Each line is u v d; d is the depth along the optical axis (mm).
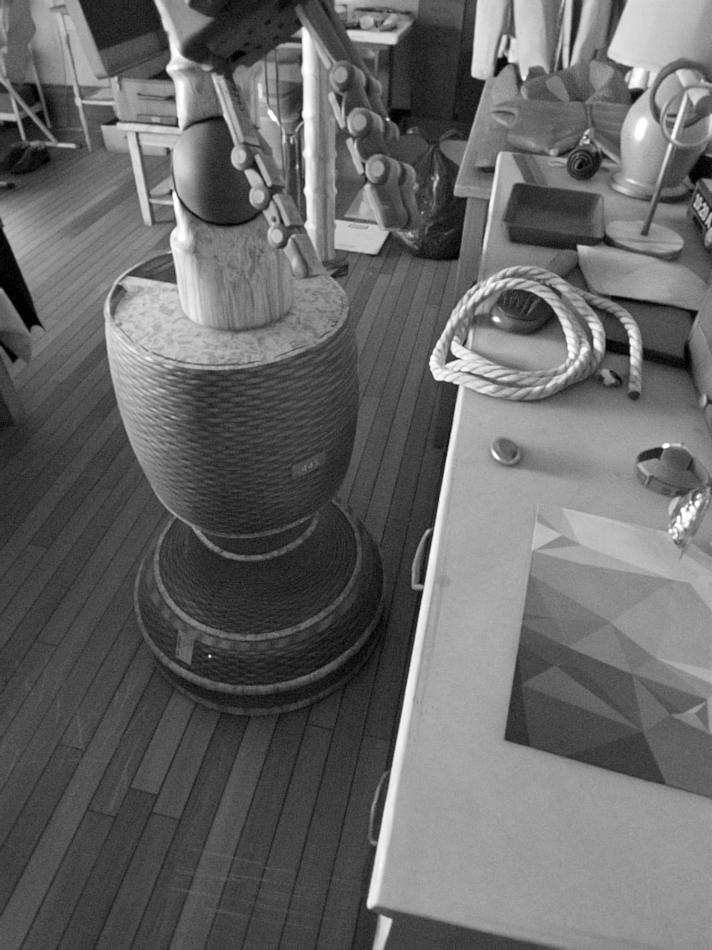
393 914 316
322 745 1225
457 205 2625
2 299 1654
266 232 805
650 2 856
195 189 742
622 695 393
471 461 553
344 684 1320
